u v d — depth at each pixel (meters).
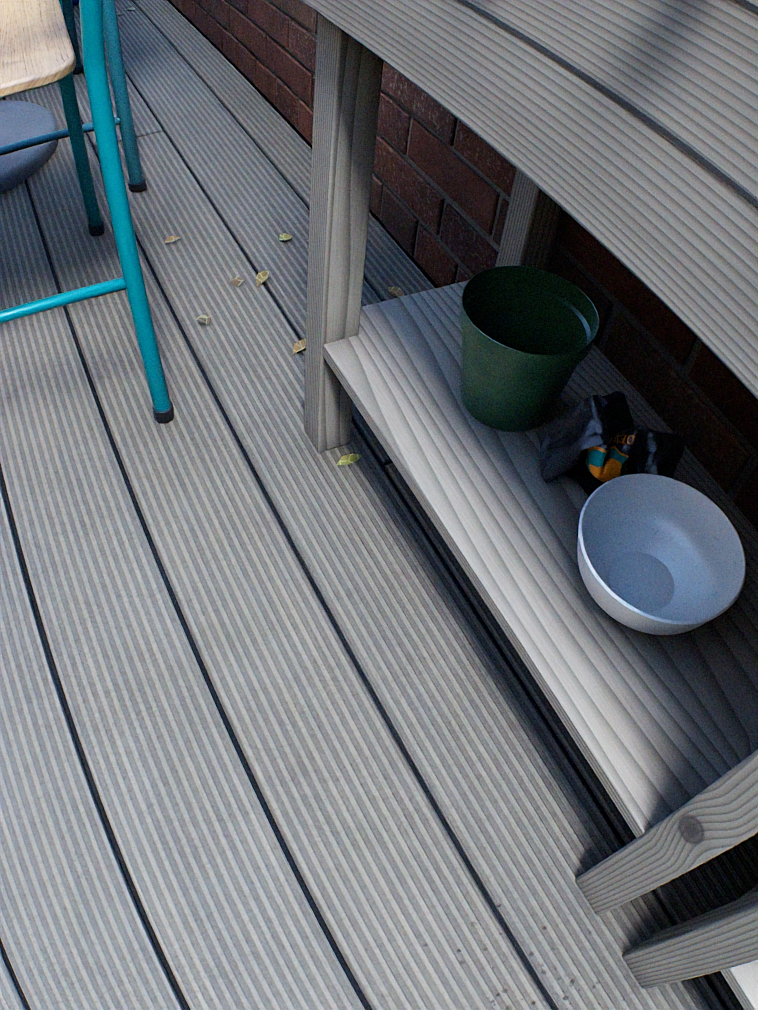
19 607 0.819
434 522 0.730
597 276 0.860
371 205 1.301
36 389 1.012
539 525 0.722
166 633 0.820
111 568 0.860
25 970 0.591
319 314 0.819
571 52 0.335
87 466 0.942
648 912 0.678
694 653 0.653
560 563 0.699
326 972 0.630
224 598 0.851
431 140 1.065
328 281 0.777
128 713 0.762
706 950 0.511
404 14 0.444
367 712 0.787
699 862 0.494
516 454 0.771
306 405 0.960
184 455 0.965
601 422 0.714
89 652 0.797
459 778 0.753
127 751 0.738
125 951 0.620
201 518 0.911
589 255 0.860
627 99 0.317
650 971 0.603
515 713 0.799
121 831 0.689
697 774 0.586
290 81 1.422
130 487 0.938
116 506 0.911
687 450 0.797
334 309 0.810
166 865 0.675
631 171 0.334
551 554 0.704
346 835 0.710
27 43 0.701
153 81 1.605
